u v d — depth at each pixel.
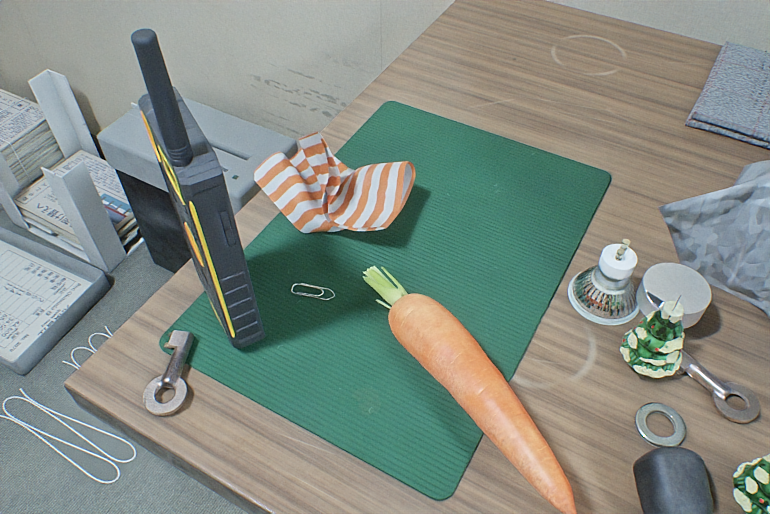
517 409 0.356
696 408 0.405
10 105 1.590
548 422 0.399
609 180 0.540
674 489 0.339
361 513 0.363
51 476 1.119
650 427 0.397
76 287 1.383
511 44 0.683
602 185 0.536
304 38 1.059
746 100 0.598
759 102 0.598
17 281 1.395
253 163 1.117
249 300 0.394
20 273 1.409
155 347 0.436
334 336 0.439
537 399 0.410
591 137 0.581
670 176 0.547
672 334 0.387
